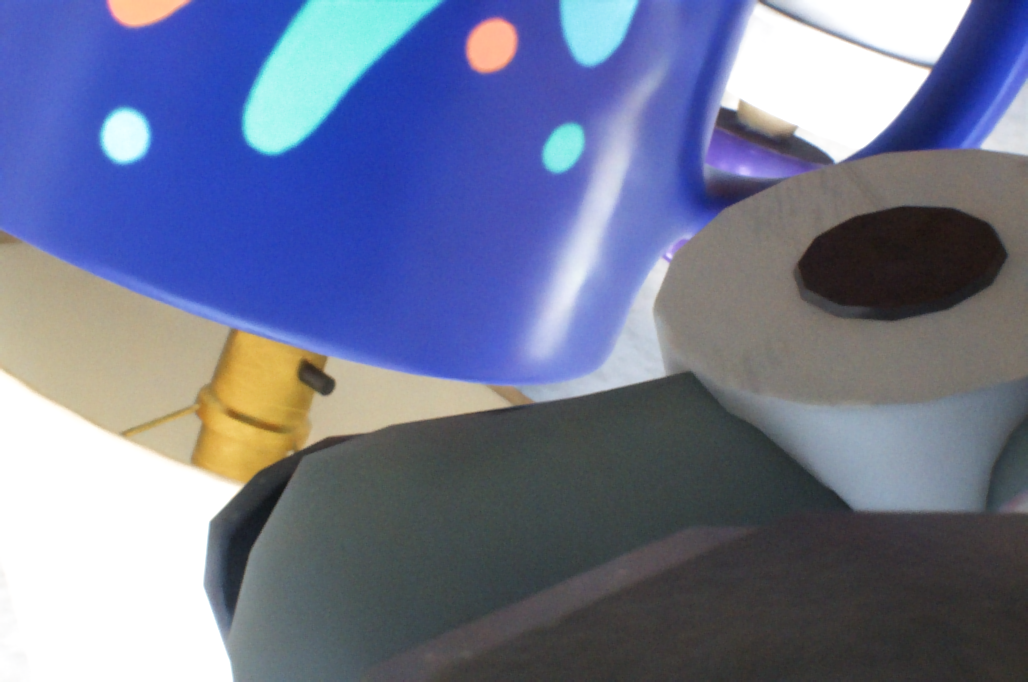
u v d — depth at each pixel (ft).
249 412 2.478
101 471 2.219
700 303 0.391
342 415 2.829
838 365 0.367
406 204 0.702
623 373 3.398
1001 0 0.848
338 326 0.709
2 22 0.710
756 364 0.372
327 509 0.372
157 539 2.251
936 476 0.361
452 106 0.695
